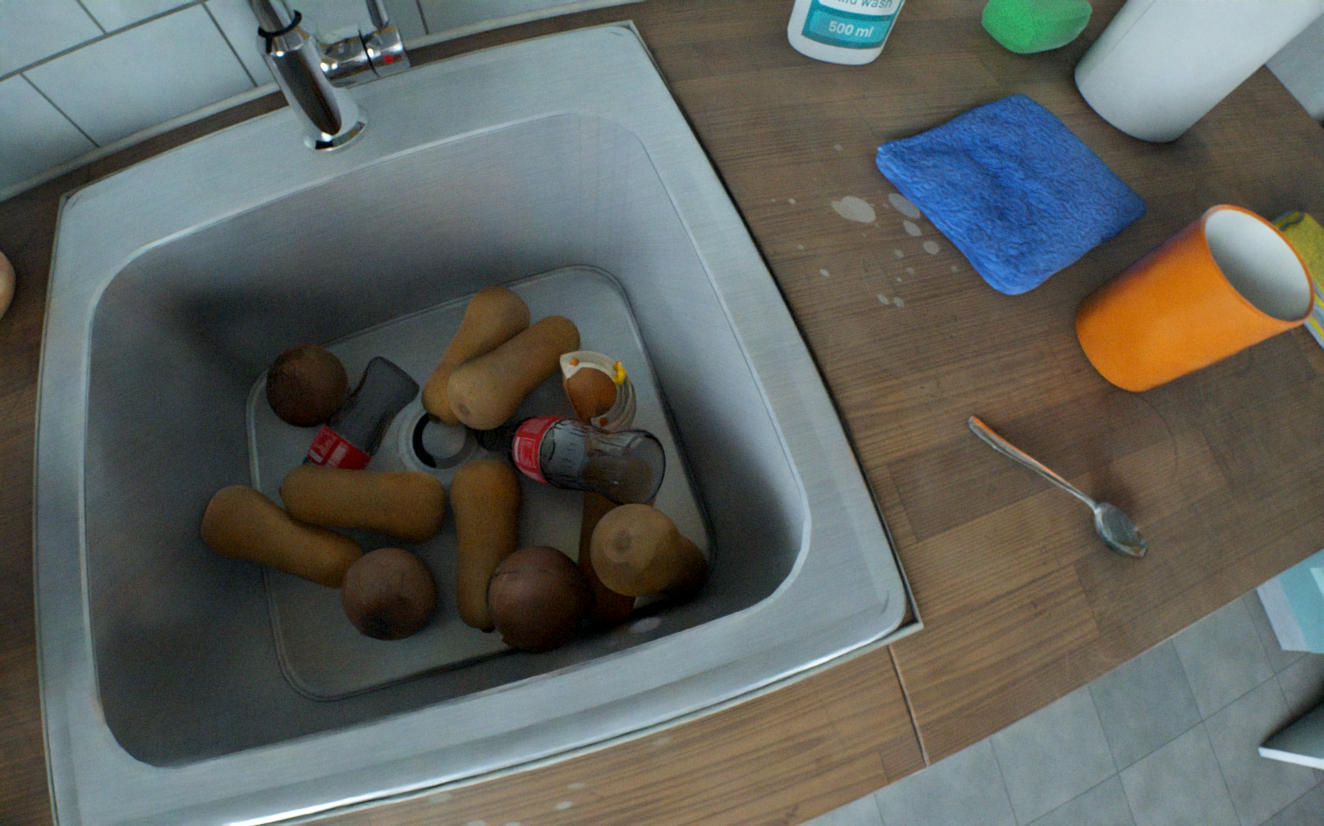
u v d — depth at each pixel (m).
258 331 0.423
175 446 0.352
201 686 0.310
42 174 0.324
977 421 0.276
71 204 0.316
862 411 0.279
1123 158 0.339
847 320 0.293
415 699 0.277
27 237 0.314
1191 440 0.278
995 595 0.255
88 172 0.330
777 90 0.342
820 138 0.330
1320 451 0.278
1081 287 0.305
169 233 0.308
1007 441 0.276
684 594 0.385
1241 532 0.264
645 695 0.241
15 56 0.253
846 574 0.255
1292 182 0.343
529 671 0.271
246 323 0.409
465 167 0.350
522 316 0.435
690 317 0.344
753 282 0.294
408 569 0.370
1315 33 0.554
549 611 0.328
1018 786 1.029
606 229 0.437
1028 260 0.292
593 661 0.248
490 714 0.239
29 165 0.316
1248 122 0.360
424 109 0.332
